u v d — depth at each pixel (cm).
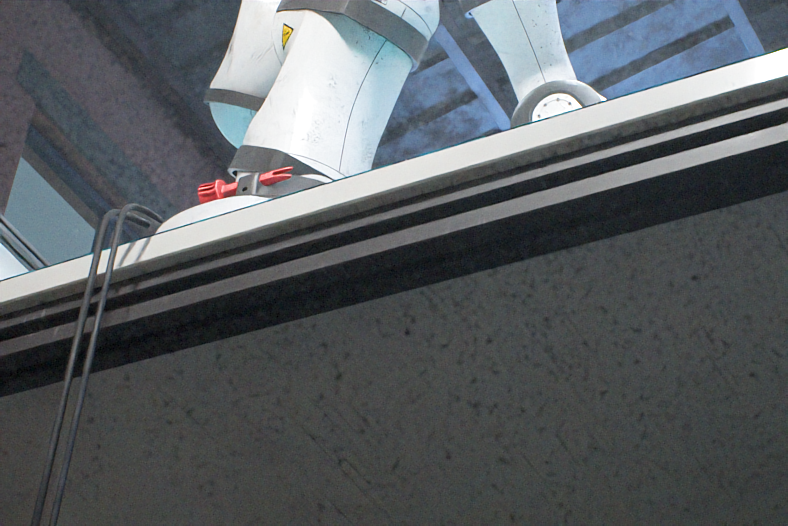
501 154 113.5
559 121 112.8
